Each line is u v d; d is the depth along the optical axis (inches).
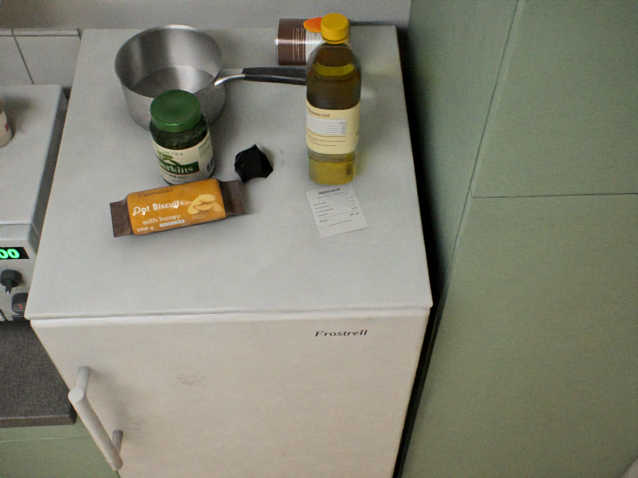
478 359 51.26
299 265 43.15
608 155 35.23
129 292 42.11
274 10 55.90
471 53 36.64
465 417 58.99
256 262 43.25
